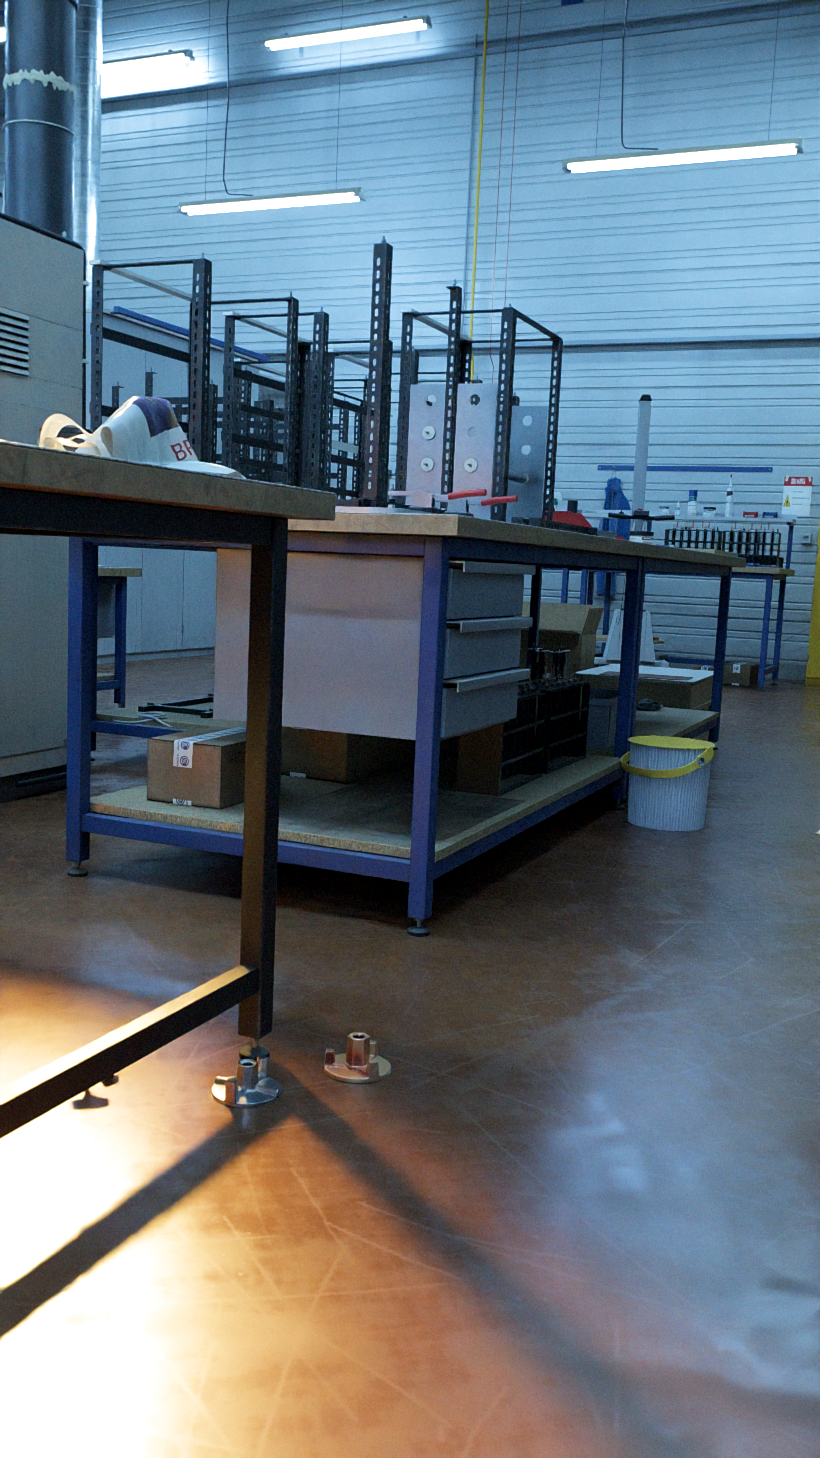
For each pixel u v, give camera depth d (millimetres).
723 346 9738
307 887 2887
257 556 1779
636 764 3764
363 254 10865
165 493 1433
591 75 9925
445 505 2984
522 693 3444
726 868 3270
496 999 2192
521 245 10296
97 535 1892
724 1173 1588
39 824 3417
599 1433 1097
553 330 10263
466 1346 1211
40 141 5019
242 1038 1961
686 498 9974
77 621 2806
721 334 9734
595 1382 1166
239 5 11090
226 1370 1159
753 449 9728
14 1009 2040
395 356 10853
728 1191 1542
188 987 2181
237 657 2697
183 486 1464
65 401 3757
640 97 9792
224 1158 1567
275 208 11157
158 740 2968
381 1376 1160
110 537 1884
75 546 2787
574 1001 2201
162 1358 1172
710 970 2410
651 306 9926
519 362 10407
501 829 2942
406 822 2833
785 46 9333
